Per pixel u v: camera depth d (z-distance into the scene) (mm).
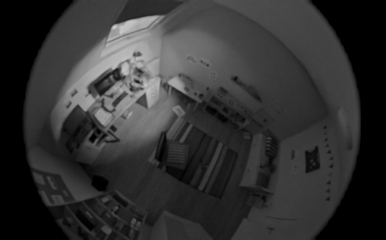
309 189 787
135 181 1657
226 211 1799
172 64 2561
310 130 1491
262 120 2434
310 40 125
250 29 1106
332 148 608
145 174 1786
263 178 1901
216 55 1853
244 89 1943
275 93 1731
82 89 984
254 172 2040
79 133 948
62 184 396
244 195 2081
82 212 306
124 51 1375
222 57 1826
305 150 1441
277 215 1090
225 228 1556
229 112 2630
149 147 2054
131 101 1595
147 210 1444
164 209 1554
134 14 581
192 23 1467
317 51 133
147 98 2033
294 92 1407
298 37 226
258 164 2153
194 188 1923
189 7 874
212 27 1399
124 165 1722
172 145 1719
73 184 658
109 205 947
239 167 2415
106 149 1714
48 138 436
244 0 271
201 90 2476
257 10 332
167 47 2178
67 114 831
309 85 1052
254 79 1815
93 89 1225
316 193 546
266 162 1977
